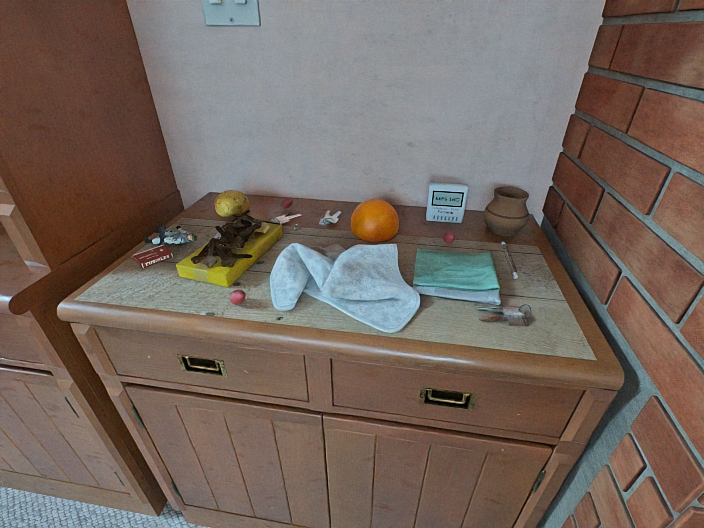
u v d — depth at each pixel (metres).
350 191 0.880
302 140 0.832
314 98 0.779
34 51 0.570
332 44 0.720
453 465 0.643
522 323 0.517
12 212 0.561
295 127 0.819
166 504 1.016
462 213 0.780
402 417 0.592
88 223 0.694
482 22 0.664
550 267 0.649
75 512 0.998
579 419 0.522
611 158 0.556
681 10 0.436
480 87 0.719
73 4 0.626
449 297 0.567
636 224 0.483
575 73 0.683
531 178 0.797
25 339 0.643
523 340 0.493
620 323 0.496
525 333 0.505
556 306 0.555
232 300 0.538
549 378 0.464
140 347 0.603
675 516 0.381
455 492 0.689
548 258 0.674
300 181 0.886
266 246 0.681
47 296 0.624
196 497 0.884
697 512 0.362
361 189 0.873
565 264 0.700
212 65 0.776
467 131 0.766
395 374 0.541
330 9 0.690
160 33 0.759
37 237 0.595
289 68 0.756
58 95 0.615
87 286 0.591
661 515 0.391
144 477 0.917
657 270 0.435
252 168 0.888
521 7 0.644
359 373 0.553
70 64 0.631
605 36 0.613
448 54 0.698
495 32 0.669
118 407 0.700
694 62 0.403
